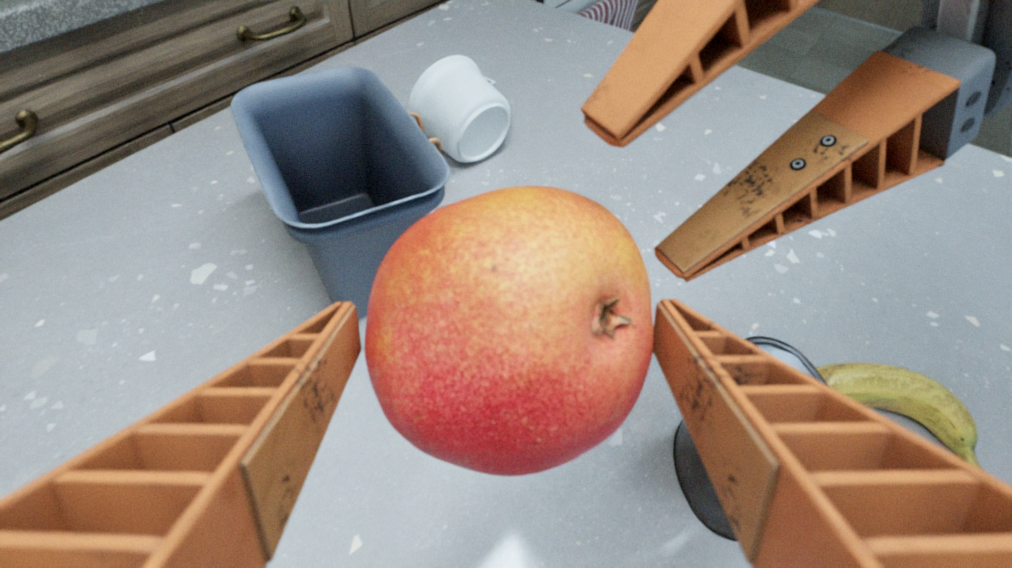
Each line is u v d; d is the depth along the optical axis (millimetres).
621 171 643
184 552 61
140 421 83
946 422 407
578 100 750
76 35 615
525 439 110
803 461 80
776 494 73
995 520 66
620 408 114
